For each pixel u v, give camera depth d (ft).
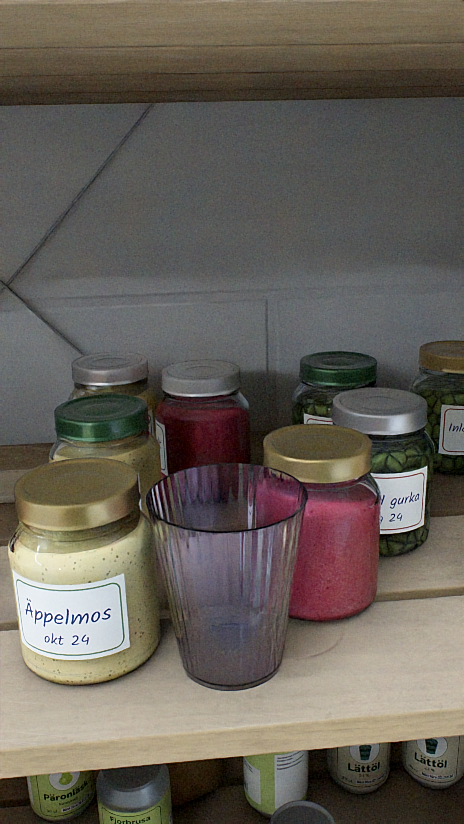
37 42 1.101
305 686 1.287
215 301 2.430
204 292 2.417
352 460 1.379
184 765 2.450
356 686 1.284
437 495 2.008
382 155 2.334
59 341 2.422
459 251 2.455
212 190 2.318
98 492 1.255
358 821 2.406
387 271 2.453
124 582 1.253
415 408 1.641
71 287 2.371
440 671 1.316
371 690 1.273
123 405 1.732
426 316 2.515
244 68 1.458
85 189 2.257
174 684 1.301
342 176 2.343
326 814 1.992
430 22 1.025
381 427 1.610
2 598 1.578
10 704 1.263
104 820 2.136
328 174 2.337
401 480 1.626
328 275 2.439
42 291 2.366
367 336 2.518
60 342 2.423
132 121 2.233
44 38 1.069
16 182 2.256
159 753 1.197
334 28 1.051
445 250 2.450
